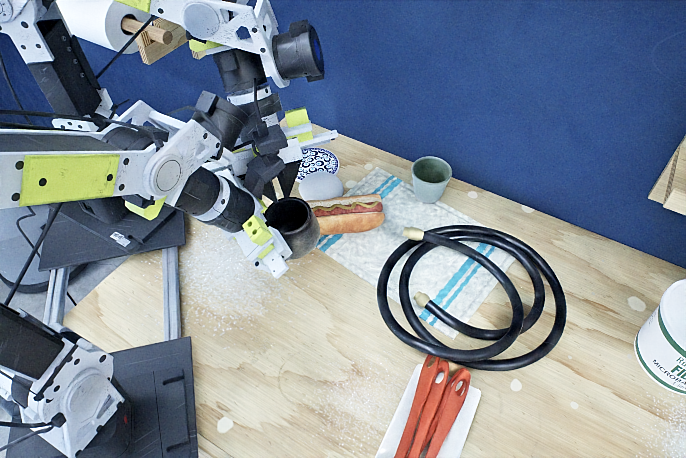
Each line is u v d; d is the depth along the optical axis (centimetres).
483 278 78.5
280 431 63.2
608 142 73.5
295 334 72.4
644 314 74.6
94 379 48.8
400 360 69.7
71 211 83.3
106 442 52.5
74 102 65.6
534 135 79.4
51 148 38.7
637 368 68.8
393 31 80.5
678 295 64.5
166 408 61.4
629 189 76.6
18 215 156.4
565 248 83.0
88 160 39.4
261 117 65.0
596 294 77.0
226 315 74.4
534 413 64.7
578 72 69.1
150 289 77.4
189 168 50.8
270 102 65.4
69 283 186.3
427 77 82.9
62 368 44.7
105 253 78.7
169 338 69.7
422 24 77.0
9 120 200.4
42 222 161.1
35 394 43.0
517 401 65.8
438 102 85.0
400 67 84.4
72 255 78.4
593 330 72.8
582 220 85.1
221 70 63.1
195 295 76.7
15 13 55.9
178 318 73.1
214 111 55.7
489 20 71.0
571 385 67.2
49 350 42.8
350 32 85.0
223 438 62.6
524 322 72.0
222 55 60.8
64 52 63.6
